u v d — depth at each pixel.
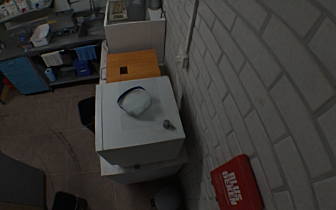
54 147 1.940
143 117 0.854
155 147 0.845
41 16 1.927
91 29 2.195
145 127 0.824
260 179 0.412
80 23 2.023
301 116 0.273
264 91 0.380
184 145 1.239
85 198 1.639
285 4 0.262
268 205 0.371
